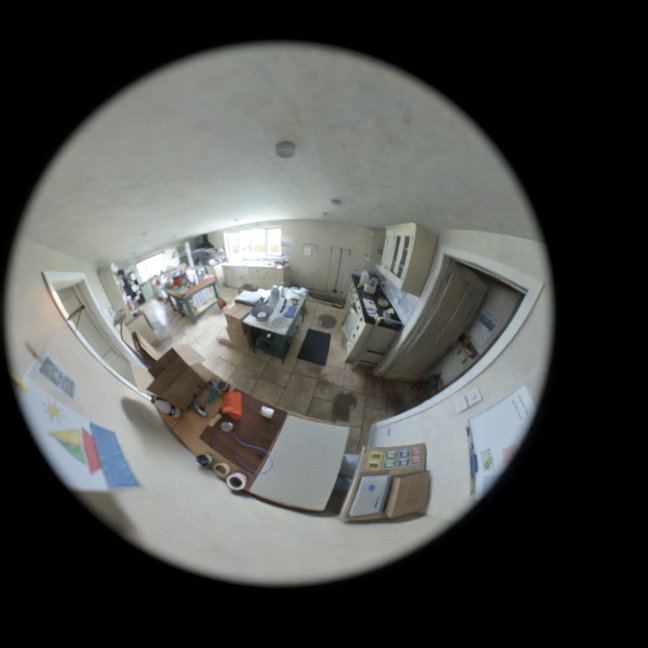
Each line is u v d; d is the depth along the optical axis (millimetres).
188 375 663
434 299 623
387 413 954
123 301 1136
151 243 1688
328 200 952
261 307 1759
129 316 1302
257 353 2080
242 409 711
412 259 704
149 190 217
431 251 523
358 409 1150
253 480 273
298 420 628
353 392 1382
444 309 560
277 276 3336
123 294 1509
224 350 2105
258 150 230
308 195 890
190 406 651
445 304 532
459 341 453
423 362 945
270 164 362
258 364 1897
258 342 1923
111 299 877
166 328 2513
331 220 2293
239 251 4108
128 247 944
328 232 2612
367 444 700
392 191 332
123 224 326
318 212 1665
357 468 238
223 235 3817
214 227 2882
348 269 2930
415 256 669
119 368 638
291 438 521
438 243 421
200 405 681
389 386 1294
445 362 670
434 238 434
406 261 789
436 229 387
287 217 2501
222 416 643
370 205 739
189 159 166
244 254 4117
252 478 285
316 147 194
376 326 1253
